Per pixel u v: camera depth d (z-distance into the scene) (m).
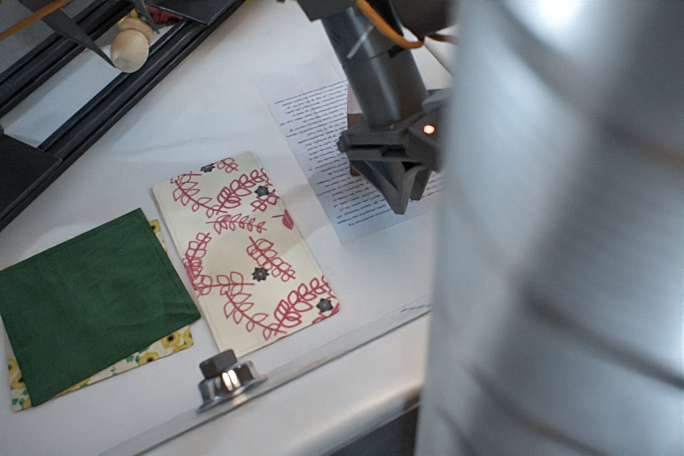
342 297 0.688
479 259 0.131
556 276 0.112
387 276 0.703
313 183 0.781
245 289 0.691
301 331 0.664
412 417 0.469
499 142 0.107
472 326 0.151
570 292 0.111
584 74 0.082
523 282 0.120
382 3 0.506
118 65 0.684
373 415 0.437
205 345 0.655
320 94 0.874
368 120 0.550
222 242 0.727
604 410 0.135
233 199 0.764
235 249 0.722
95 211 0.756
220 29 0.957
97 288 0.691
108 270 0.704
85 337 0.657
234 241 0.728
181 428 0.458
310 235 0.736
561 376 0.133
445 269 0.156
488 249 0.125
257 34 0.950
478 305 0.143
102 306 0.678
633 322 0.108
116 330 0.661
